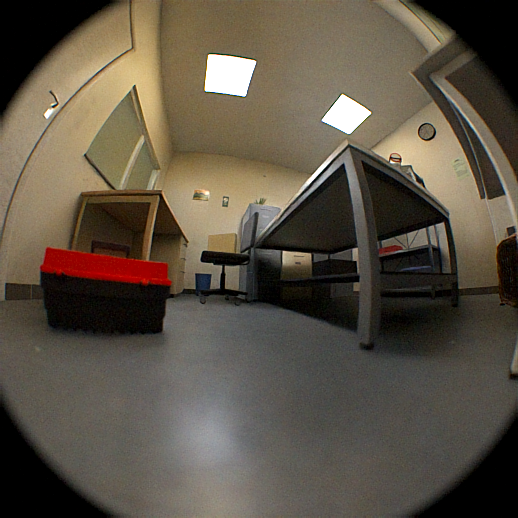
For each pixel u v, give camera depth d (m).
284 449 0.114
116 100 0.667
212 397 0.216
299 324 0.788
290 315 1.043
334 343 0.488
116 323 0.407
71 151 0.485
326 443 0.116
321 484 0.058
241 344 0.497
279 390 0.249
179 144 2.512
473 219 0.897
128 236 1.501
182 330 0.584
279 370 0.329
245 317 0.951
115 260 0.418
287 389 0.251
